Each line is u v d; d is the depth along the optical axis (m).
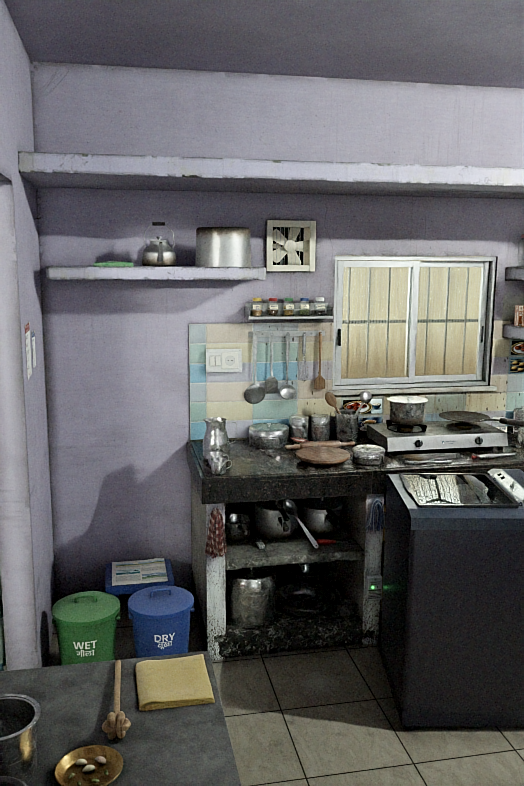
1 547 2.831
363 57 3.223
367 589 3.390
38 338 3.340
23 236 2.887
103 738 1.552
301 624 3.418
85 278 3.226
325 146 3.656
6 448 2.767
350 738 2.801
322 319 3.811
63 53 3.193
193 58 3.263
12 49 2.721
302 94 3.587
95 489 3.737
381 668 3.277
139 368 3.671
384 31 2.849
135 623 3.134
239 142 3.569
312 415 3.809
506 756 2.707
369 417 3.949
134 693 1.711
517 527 2.691
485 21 2.721
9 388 2.730
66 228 3.484
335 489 3.280
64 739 1.548
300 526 3.684
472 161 3.818
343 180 3.050
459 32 2.856
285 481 3.226
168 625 3.094
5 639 2.899
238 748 2.740
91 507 3.750
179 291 3.642
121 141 3.463
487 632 2.766
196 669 1.785
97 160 2.847
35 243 3.333
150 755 1.500
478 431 3.641
